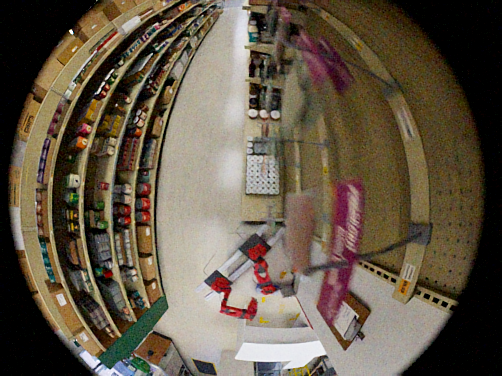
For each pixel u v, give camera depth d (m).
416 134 0.082
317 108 0.177
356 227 0.075
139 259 1.330
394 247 0.077
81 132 0.506
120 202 1.173
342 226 0.093
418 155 0.086
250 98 1.183
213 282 0.724
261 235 0.832
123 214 1.113
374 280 0.229
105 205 0.880
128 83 0.934
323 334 0.343
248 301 1.601
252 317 0.514
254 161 1.140
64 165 0.461
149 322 0.989
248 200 1.222
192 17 1.237
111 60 0.562
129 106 0.971
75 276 0.332
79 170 0.550
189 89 1.909
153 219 1.598
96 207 0.766
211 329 1.540
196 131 1.824
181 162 1.786
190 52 1.822
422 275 0.065
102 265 0.724
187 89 1.910
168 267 1.657
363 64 0.182
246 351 0.831
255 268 0.555
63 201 0.464
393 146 0.179
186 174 1.770
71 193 0.451
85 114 0.471
